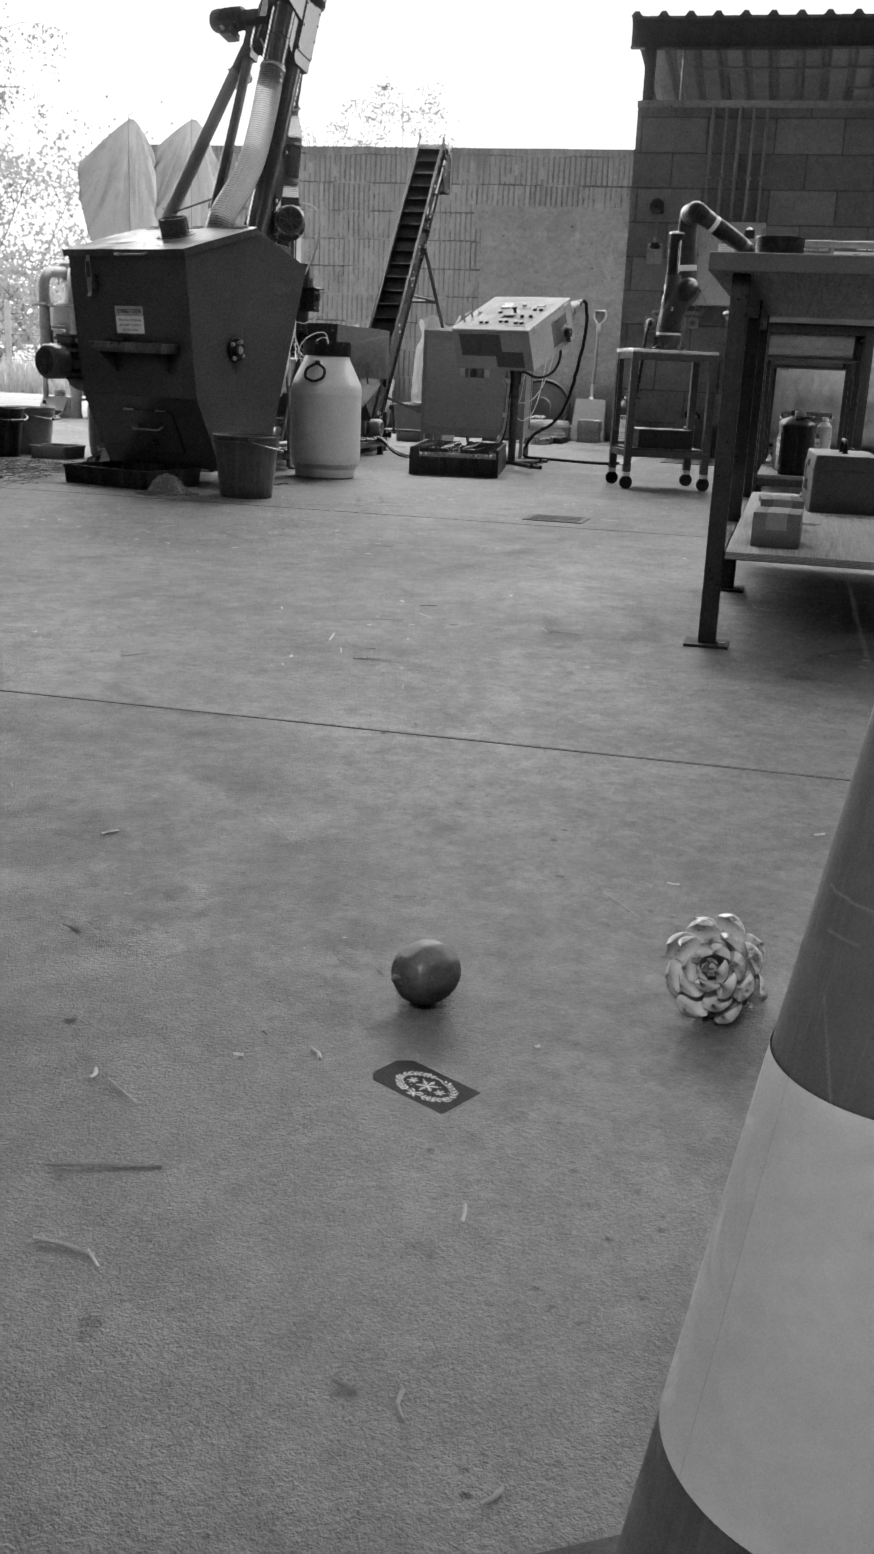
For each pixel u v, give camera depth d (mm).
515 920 1544
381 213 13203
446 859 1726
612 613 3580
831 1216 453
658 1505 519
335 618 3328
